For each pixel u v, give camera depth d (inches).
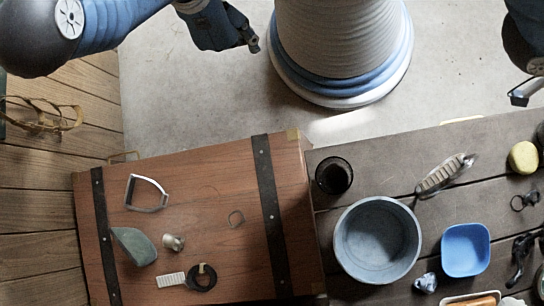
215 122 69.44
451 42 62.78
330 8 40.04
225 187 47.44
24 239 42.30
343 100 60.65
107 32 17.55
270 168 46.42
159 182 49.19
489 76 60.90
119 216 49.86
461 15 62.82
